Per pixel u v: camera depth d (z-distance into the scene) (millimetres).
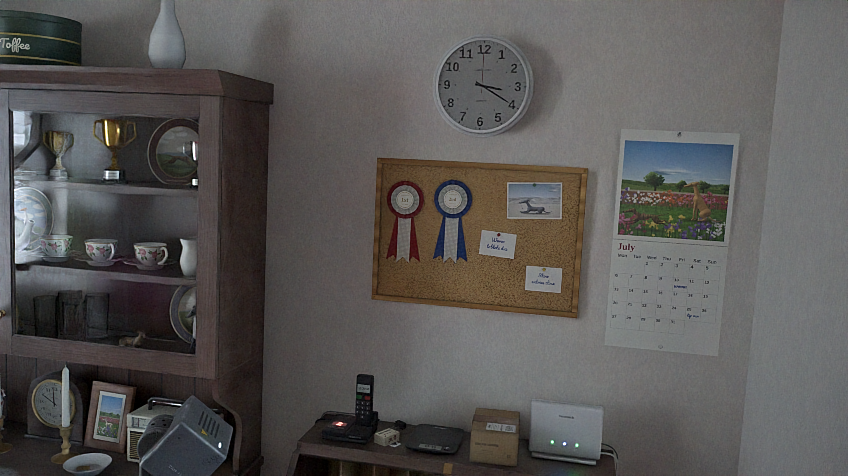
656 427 2006
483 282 2060
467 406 2115
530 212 2011
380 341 2153
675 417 1992
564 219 1994
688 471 1999
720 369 1954
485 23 1999
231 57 2167
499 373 2086
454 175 2048
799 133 1628
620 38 1927
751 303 1921
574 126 1974
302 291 2191
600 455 1964
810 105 1563
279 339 2222
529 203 2010
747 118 1880
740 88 1877
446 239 2069
